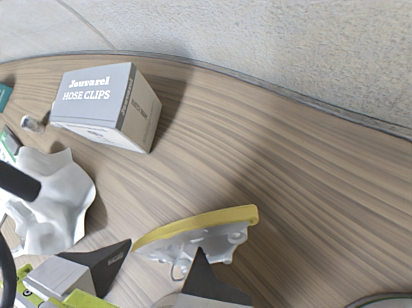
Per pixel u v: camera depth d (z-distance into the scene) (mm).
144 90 144
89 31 203
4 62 659
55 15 194
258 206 79
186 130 148
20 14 224
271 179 68
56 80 354
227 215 61
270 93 57
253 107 77
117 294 199
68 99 192
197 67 124
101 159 250
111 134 170
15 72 540
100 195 246
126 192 212
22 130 452
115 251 125
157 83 174
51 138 352
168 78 160
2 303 68
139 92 141
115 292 202
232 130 102
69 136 310
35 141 397
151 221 180
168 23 99
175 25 95
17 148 434
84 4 142
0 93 527
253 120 79
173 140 162
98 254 125
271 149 66
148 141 179
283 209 56
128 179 211
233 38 55
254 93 72
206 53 98
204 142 131
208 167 128
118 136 165
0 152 535
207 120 125
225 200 110
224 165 112
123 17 133
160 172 175
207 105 123
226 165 110
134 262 189
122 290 194
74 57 309
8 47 438
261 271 66
